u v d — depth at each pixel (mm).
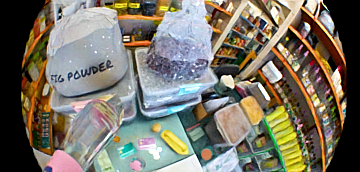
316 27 310
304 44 512
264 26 1993
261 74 1078
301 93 758
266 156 864
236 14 1415
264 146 1013
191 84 360
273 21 1988
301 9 362
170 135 453
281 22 1931
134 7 881
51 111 538
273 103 1025
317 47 447
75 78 151
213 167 910
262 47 3894
